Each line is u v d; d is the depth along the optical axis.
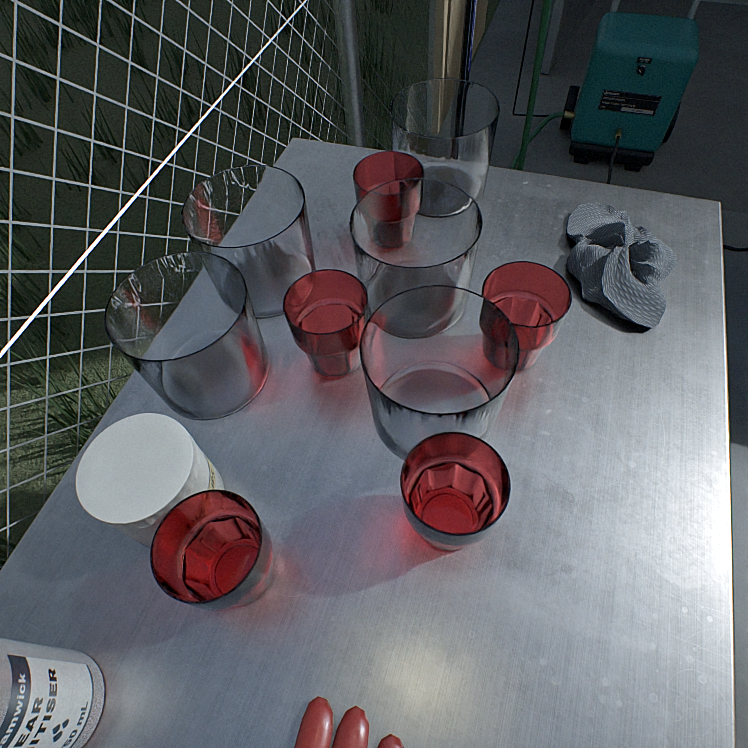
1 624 0.440
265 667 0.410
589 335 0.565
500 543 0.451
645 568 0.432
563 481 0.478
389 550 0.454
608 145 2.000
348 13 1.111
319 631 0.422
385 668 0.405
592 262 0.584
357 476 0.493
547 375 0.541
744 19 2.665
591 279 0.588
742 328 1.610
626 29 1.760
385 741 0.372
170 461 0.413
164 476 0.406
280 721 0.390
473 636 0.413
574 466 0.485
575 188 0.697
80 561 0.465
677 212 0.660
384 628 0.420
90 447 0.424
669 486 0.469
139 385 0.567
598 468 0.482
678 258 0.618
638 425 0.503
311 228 0.687
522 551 0.446
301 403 0.541
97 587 0.452
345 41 1.157
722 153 2.079
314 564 0.451
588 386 0.530
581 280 0.590
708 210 0.659
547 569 0.437
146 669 0.414
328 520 0.472
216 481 0.469
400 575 0.442
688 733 0.369
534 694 0.389
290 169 0.759
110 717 0.398
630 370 0.537
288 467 0.503
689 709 0.377
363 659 0.409
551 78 2.457
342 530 0.466
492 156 2.156
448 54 1.224
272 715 0.392
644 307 0.564
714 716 0.373
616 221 0.602
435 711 0.387
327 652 0.413
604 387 0.528
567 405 0.520
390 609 0.428
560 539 0.450
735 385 1.503
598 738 0.371
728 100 2.277
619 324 0.570
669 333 0.560
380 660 0.408
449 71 1.279
